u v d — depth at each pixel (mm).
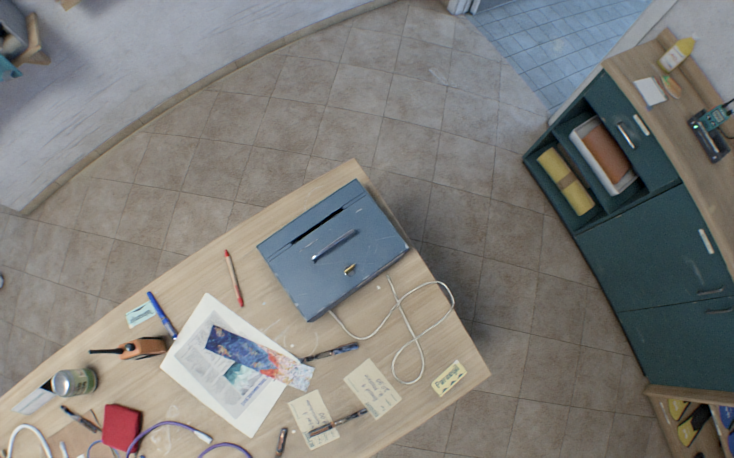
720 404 1152
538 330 1744
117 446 723
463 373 803
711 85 916
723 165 941
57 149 1571
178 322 806
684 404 1546
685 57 881
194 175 1824
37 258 1743
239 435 774
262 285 823
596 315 1761
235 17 1572
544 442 1662
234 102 1892
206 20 1489
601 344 1739
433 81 1936
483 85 1944
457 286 1767
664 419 1619
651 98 956
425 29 1999
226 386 786
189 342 798
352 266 705
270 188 1819
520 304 1761
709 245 961
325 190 857
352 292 794
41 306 1704
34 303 1705
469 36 2002
